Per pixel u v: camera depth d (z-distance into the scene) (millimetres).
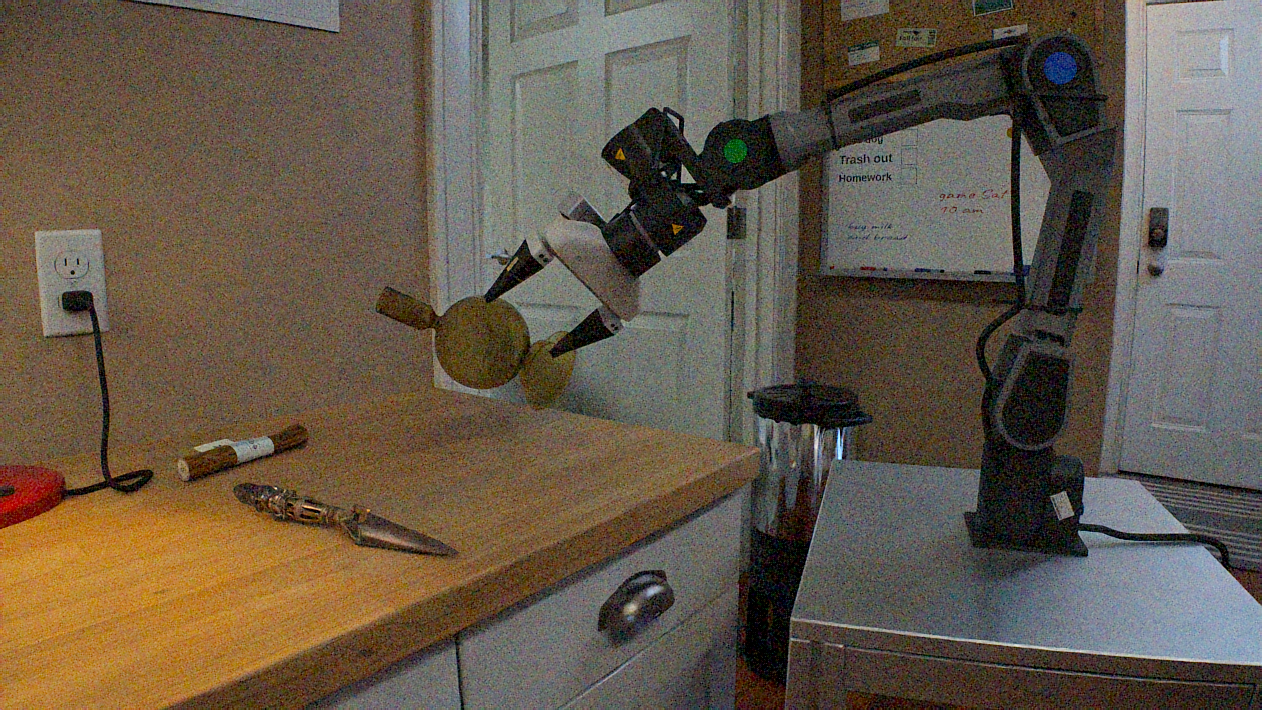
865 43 1938
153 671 346
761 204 2005
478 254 1160
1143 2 2697
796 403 1496
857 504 732
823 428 1493
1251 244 2600
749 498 2140
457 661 502
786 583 1561
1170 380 2855
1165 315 2843
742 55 1976
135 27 732
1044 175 1713
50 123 678
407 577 471
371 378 1039
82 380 733
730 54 1969
